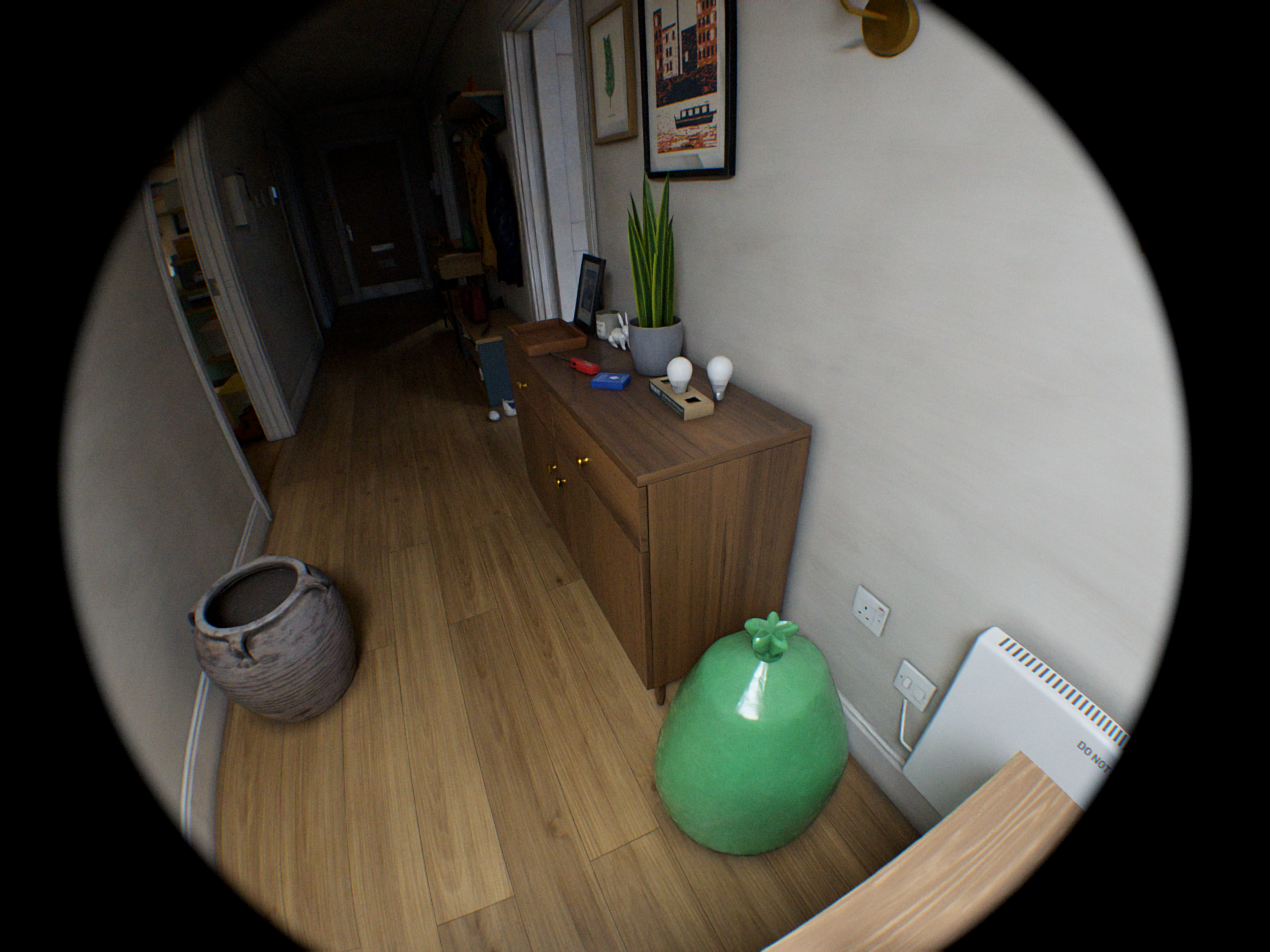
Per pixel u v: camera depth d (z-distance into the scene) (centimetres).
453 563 194.2
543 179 260.1
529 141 246.3
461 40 299.8
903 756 105.0
